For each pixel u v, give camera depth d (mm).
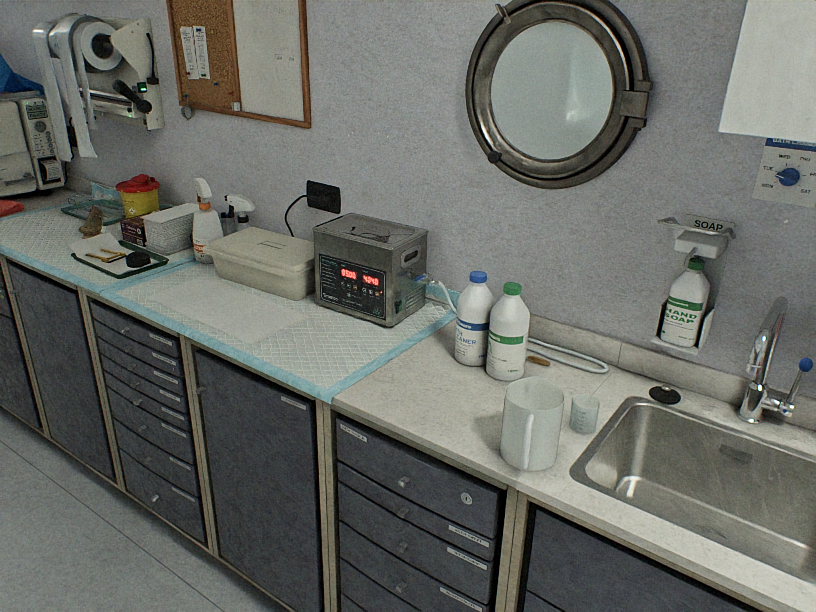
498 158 1561
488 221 1708
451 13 1578
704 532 1119
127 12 2293
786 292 1347
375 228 1823
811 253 1298
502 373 1532
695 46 1298
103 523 2340
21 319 2406
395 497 1458
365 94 1807
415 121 1740
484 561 1370
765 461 1353
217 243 1999
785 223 1307
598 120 1439
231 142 2199
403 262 1712
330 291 1826
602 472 1382
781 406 1369
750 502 1396
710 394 1495
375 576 1605
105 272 2058
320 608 1836
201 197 2100
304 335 1722
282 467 1691
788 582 1030
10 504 2419
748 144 1299
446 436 1345
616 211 1499
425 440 1339
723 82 1290
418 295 1825
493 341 1515
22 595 2064
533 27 1457
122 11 2307
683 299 1388
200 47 2118
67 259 2165
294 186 2091
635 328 1566
